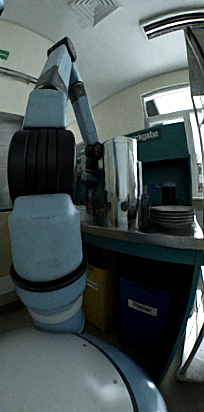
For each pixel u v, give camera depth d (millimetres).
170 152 831
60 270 180
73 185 211
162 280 880
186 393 208
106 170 543
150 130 923
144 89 2134
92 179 646
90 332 858
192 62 343
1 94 772
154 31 946
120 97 2556
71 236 201
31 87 1058
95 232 523
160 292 527
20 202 168
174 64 1450
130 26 977
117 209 518
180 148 772
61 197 201
